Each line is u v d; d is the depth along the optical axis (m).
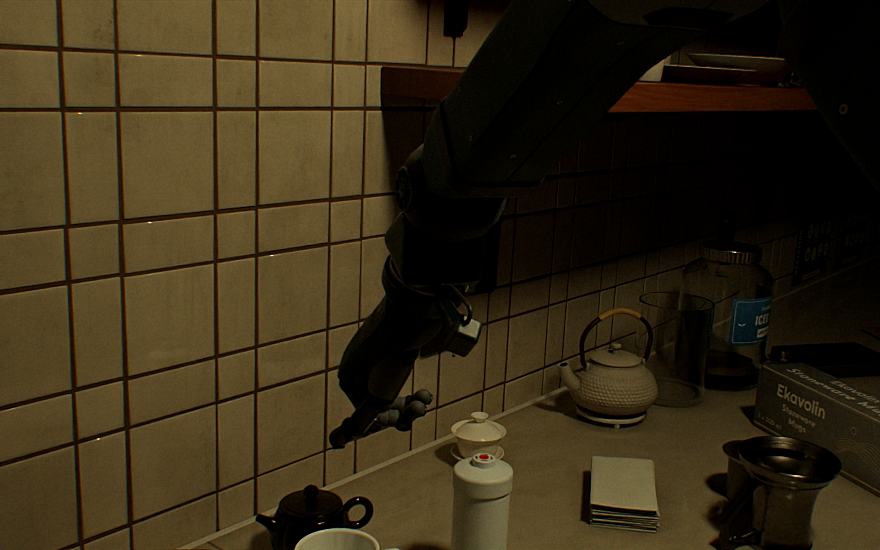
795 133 2.374
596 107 0.515
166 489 1.045
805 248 2.584
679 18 0.412
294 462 1.196
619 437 1.485
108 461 0.980
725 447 1.297
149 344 0.994
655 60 0.476
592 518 1.194
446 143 0.581
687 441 1.487
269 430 1.150
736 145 2.098
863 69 0.283
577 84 0.486
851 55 0.288
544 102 0.497
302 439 1.197
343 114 1.152
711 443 1.485
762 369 1.546
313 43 1.095
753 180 2.214
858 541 1.198
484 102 0.533
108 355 0.958
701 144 1.956
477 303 1.440
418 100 1.253
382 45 1.183
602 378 1.505
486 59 0.528
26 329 0.885
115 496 0.995
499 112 0.518
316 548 0.946
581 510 1.234
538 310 1.581
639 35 0.440
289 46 1.068
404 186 0.635
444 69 1.238
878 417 1.347
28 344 0.889
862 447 1.353
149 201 0.963
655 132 1.789
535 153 0.554
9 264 0.861
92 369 0.947
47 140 0.868
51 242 0.889
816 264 2.684
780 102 1.474
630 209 1.767
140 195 0.954
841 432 1.388
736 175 2.131
